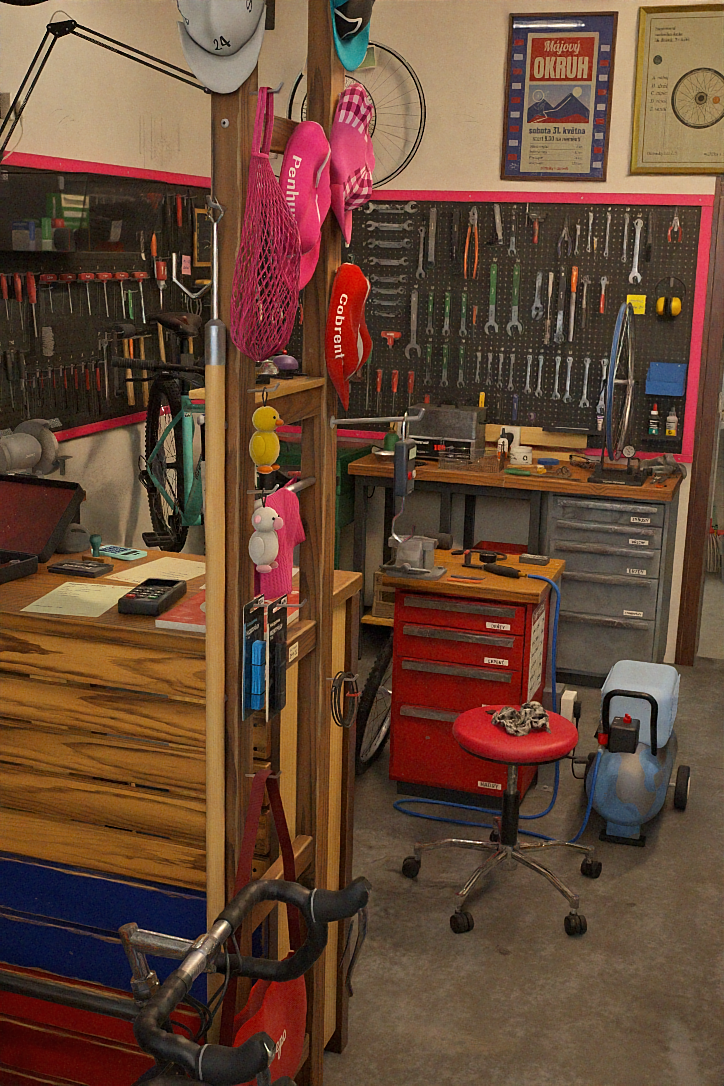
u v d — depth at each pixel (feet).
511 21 17.249
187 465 14.706
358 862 12.269
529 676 12.974
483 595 12.757
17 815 7.958
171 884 8.002
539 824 13.184
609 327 17.697
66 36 14.446
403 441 6.813
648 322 17.514
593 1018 9.848
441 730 13.325
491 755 10.971
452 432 17.679
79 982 8.124
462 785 13.382
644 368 17.663
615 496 16.430
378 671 13.424
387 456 17.590
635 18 16.800
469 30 17.515
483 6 17.387
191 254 17.819
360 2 6.353
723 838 12.963
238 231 5.591
